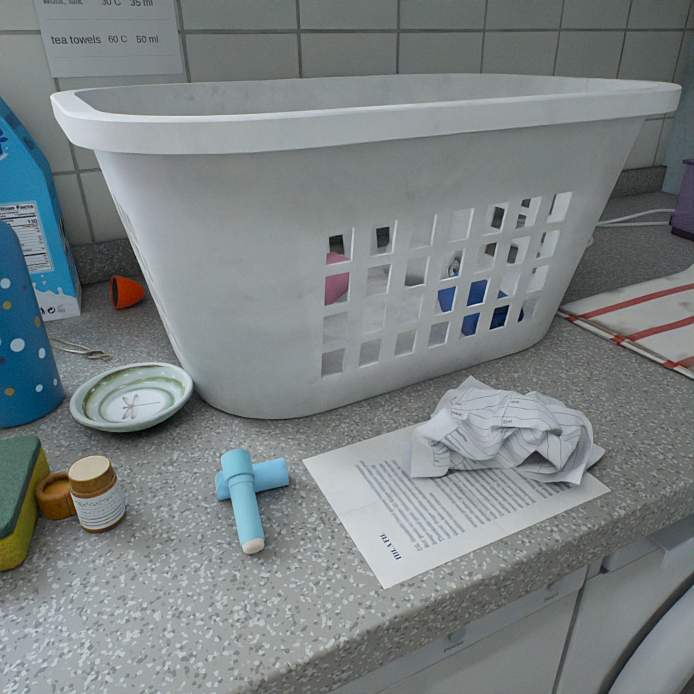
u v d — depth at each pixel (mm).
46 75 637
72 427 460
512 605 481
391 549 343
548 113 381
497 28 857
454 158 387
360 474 404
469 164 396
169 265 382
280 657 284
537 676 576
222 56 708
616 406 475
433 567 331
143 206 357
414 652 442
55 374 479
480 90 683
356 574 328
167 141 294
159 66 681
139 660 284
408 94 696
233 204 337
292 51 742
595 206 490
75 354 570
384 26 781
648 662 638
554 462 382
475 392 427
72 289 635
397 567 332
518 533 354
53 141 667
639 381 510
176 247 365
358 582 323
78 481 339
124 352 572
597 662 632
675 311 627
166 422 464
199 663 282
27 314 439
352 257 393
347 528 359
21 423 459
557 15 893
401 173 373
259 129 297
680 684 642
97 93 523
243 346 410
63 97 437
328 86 647
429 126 342
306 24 735
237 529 343
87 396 470
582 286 710
